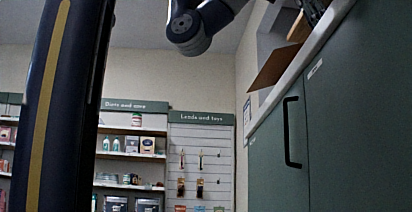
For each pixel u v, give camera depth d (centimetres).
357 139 55.8
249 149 135.9
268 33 356.7
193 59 462.3
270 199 103.2
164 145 417.9
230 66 464.9
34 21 393.3
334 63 66.4
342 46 63.0
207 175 412.0
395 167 44.2
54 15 58.9
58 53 56.4
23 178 49.4
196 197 395.6
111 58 450.2
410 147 41.2
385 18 48.3
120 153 378.0
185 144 421.1
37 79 54.8
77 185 53.3
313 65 77.2
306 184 76.6
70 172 51.8
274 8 316.3
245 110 384.4
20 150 50.9
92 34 60.5
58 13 59.0
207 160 417.8
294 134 87.2
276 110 103.9
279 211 93.7
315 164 72.7
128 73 446.1
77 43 57.6
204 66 460.8
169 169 409.3
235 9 86.8
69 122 53.5
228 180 412.7
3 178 379.4
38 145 51.2
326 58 70.2
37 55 56.4
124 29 416.9
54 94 54.0
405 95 43.1
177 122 425.7
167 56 459.7
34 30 412.0
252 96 357.8
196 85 451.0
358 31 56.9
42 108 53.2
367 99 53.4
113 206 354.7
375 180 49.0
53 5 59.7
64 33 57.7
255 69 350.9
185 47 86.7
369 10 53.0
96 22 62.1
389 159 45.9
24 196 48.4
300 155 81.9
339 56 64.2
